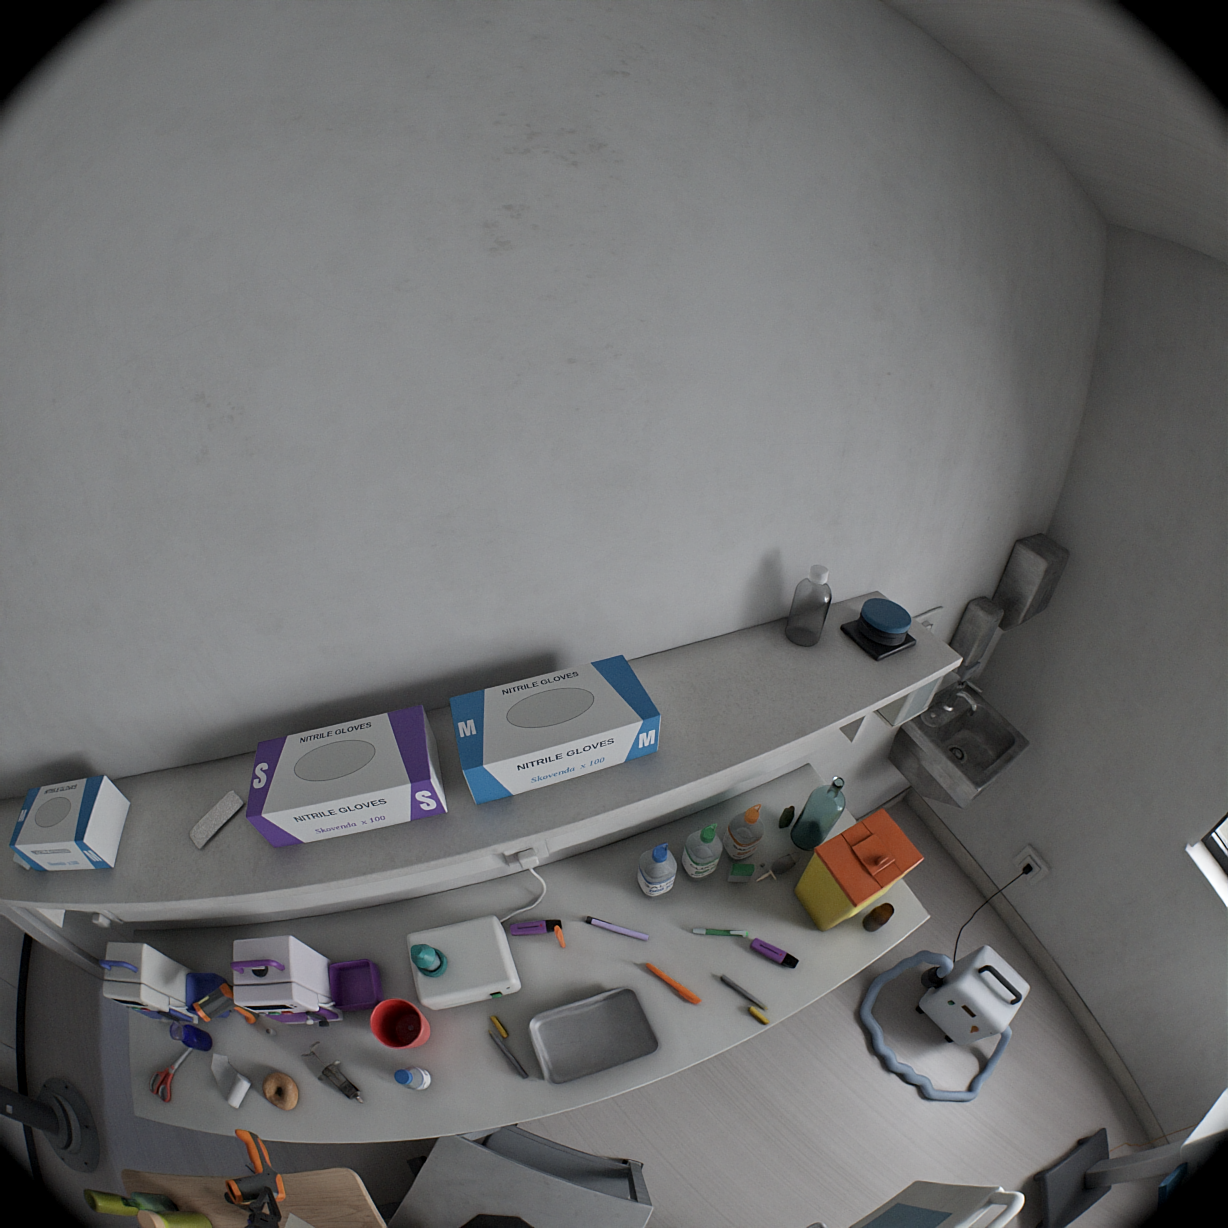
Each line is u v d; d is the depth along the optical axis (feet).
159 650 1.408
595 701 1.866
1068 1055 2.531
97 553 1.095
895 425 2.194
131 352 0.840
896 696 2.188
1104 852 3.230
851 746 4.319
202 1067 1.511
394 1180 2.392
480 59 0.734
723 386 1.753
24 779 1.225
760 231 1.396
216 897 1.238
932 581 3.223
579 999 2.506
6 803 1.144
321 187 0.852
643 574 2.148
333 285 1.063
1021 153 1.250
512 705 1.846
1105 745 3.355
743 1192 2.462
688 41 0.819
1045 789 4.183
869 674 2.286
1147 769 2.783
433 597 1.821
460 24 0.612
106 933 2.091
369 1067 1.942
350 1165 2.409
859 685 2.223
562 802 1.743
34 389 0.657
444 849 1.557
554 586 2.009
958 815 5.639
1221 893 1.430
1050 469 3.207
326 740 1.661
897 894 2.933
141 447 1.024
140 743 1.550
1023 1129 1.958
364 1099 1.742
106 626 1.237
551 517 1.823
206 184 0.655
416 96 0.764
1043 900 4.041
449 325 1.286
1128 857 2.876
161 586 1.298
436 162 0.942
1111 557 3.108
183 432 1.083
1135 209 1.144
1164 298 1.545
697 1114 3.377
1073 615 3.687
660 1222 2.225
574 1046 2.230
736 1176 2.655
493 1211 1.417
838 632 2.579
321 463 1.368
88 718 1.348
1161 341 1.804
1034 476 3.126
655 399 1.692
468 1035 2.247
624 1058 2.164
